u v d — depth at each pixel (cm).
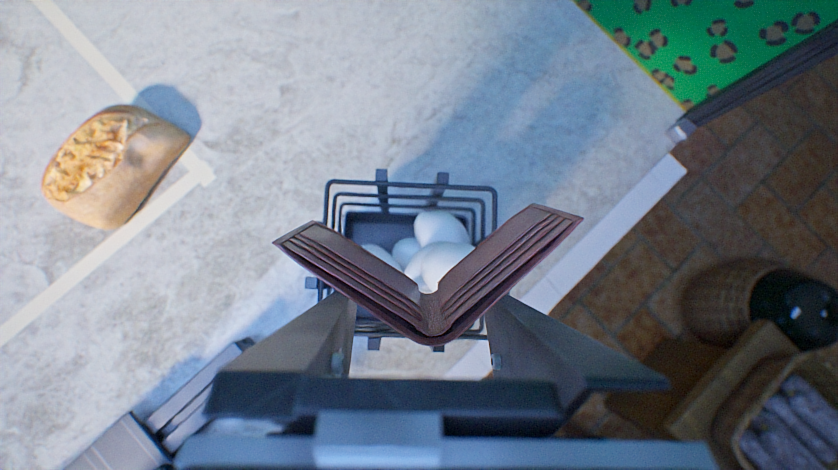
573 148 44.5
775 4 32.4
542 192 43.7
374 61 44.7
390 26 45.3
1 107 42.0
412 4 45.8
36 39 43.1
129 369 39.4
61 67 42.8
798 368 81.8
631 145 44.9
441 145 43.8
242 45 44.2
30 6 43.5
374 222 41.3
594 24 46.6
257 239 41.6
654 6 40.0
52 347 39.3
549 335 11.2
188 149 42.4
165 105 42.9
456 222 35.1
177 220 41.4
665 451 7.5
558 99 45.2
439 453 7.0
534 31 46.1
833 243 134.1
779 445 74.1
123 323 39.9
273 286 41.0
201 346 40.0
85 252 40.5
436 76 44.8
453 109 44.4
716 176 135.1
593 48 46.2
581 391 8.4
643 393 113.1
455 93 44.7
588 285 128.2
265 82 43.7
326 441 6.9
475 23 45.9
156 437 35.6
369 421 7.2
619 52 46.3
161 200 41.6
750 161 136.4
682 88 44.0
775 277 101.7
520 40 45.9
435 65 45.0
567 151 44.5
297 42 44.5
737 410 76.7
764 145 137.4
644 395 112.1
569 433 113.8
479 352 41.5
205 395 36.3
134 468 34.0
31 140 41.7
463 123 44.3
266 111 43.3
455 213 42.9
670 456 7.4
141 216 41.3
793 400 76.9
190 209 41.6
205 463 7.0
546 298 42.6
